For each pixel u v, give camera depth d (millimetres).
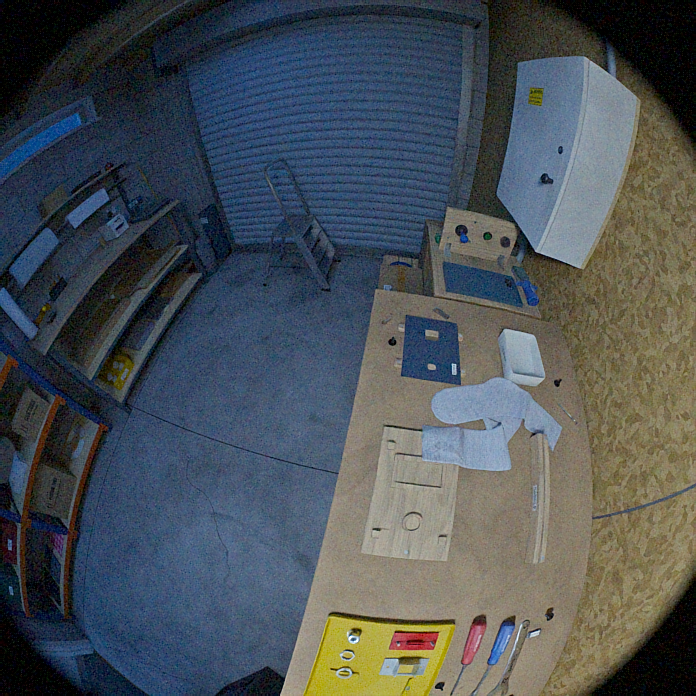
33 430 736
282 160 1428
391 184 1608
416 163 1422
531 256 758
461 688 138
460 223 704
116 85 612
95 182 1065
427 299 645
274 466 1284
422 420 468
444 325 574
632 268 266
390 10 393
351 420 479
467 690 130
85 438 1230
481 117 990
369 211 1856
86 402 1472
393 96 1024
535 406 454
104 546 913
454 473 395
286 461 1298
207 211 1910
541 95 242
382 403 494
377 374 531
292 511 1148
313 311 1886
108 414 1483
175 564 942
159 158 1556
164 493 1182
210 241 2173
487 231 692
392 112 1136
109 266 1132
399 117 1150
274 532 1086
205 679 474
